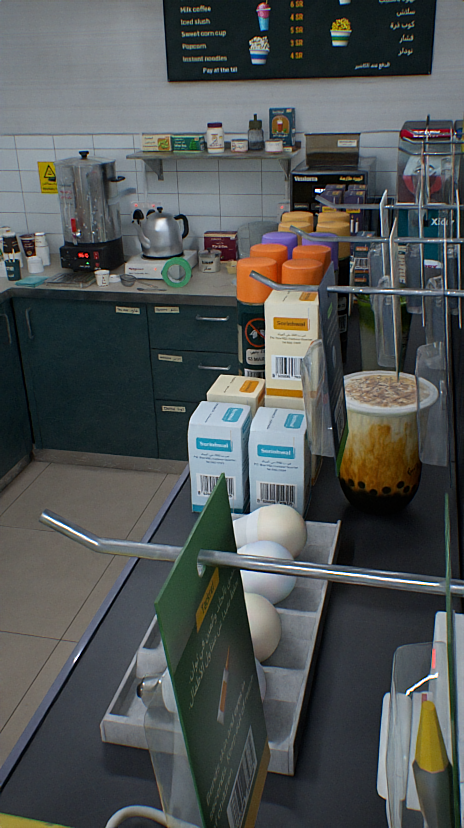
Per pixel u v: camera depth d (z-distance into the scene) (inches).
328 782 21.91
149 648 26.78
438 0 119.75
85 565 117.11
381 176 132.01
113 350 132.01
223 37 128.19
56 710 24.63
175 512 35.14
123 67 134.88
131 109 137.52
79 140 141.82
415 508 34.86
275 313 33.87
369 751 22.83
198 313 125.46
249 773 11.00
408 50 122.61
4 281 133.89
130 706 24.47
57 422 140.94
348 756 22.69
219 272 135.36
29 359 136.95
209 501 9.61
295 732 22.07
